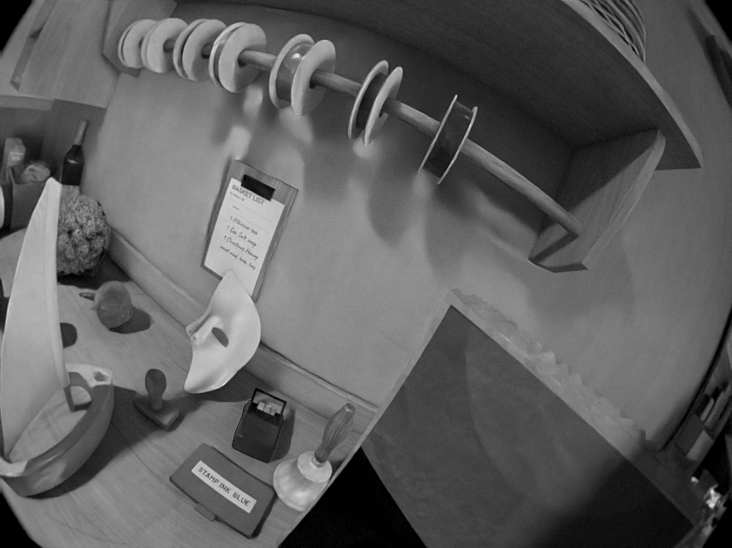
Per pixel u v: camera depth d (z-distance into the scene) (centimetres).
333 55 26.7
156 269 42.8
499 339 10.4
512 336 10.4
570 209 29.8
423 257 38.9
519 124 33.6
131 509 13.3
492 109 33.7
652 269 34.5
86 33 19.4
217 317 40.1
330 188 38.3
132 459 18.3
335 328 42.3
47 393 10.9
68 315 25.1
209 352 38.2
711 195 27.4
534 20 15.8
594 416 6.5
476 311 11.8
